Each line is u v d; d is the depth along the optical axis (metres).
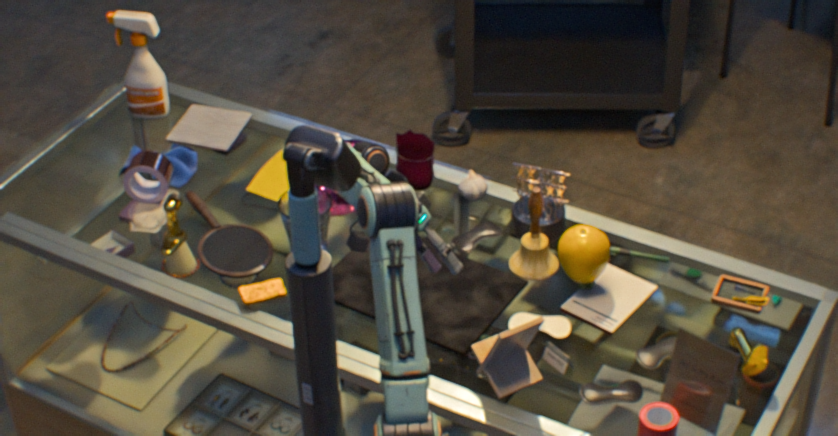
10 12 5.123
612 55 4.424
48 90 4.690
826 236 4.015
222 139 2.746
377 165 2.008
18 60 4.850
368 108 4.561
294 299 1.659
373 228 1.782
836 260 3.930
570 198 4.173
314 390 1.740
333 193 2.563
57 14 5.097
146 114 2.808
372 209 1.776
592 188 4.210
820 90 4.619
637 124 4.330
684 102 4.566
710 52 4.809
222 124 2.787
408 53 4.821
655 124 4.299
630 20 4.596
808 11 5.034
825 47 4.836
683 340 2.100
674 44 4.117
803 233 4.028
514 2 4.679
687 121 4.480
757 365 2.208
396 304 1.772
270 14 5.049
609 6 4.668
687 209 4.124
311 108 4.567
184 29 4.981
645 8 4.658
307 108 4.567
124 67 4.791
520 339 2.172
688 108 4.539
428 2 5.096
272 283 2.404
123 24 2.703
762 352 2.187
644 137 4.351
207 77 4.727
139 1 5.153
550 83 4.299
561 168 4.290
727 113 4.515
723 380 2.075
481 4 4.679
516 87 4.283
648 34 4.525
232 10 5.079
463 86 4.228
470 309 2.348
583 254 2.302
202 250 2.473
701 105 4.552
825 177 4.239
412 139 2.606
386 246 1.780
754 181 4.227
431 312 2.343
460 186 2.576
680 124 4.468
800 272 3.892
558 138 4.414
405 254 1.788
